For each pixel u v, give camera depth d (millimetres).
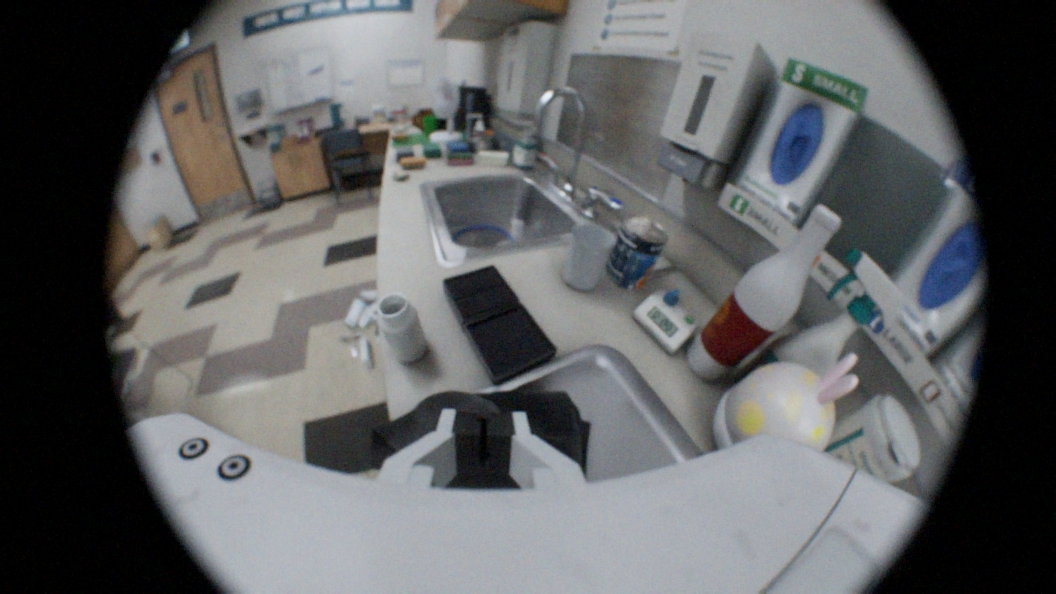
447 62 2187
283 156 1767
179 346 695
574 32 599
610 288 452
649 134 527
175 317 789
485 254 460
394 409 241
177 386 551
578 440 227
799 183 243
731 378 333
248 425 673
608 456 241
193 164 1148
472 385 283
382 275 384
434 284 390
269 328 1069
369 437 868
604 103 613
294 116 1750
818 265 241
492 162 847
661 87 450
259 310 1126
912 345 123
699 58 274
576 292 430
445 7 757
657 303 385
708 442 262
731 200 342
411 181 675
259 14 747
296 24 1094
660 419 269
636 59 470
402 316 242
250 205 1967
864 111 149
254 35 868
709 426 278
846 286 207
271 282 1309
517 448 72
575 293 428
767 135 261
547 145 894
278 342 1032
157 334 624
